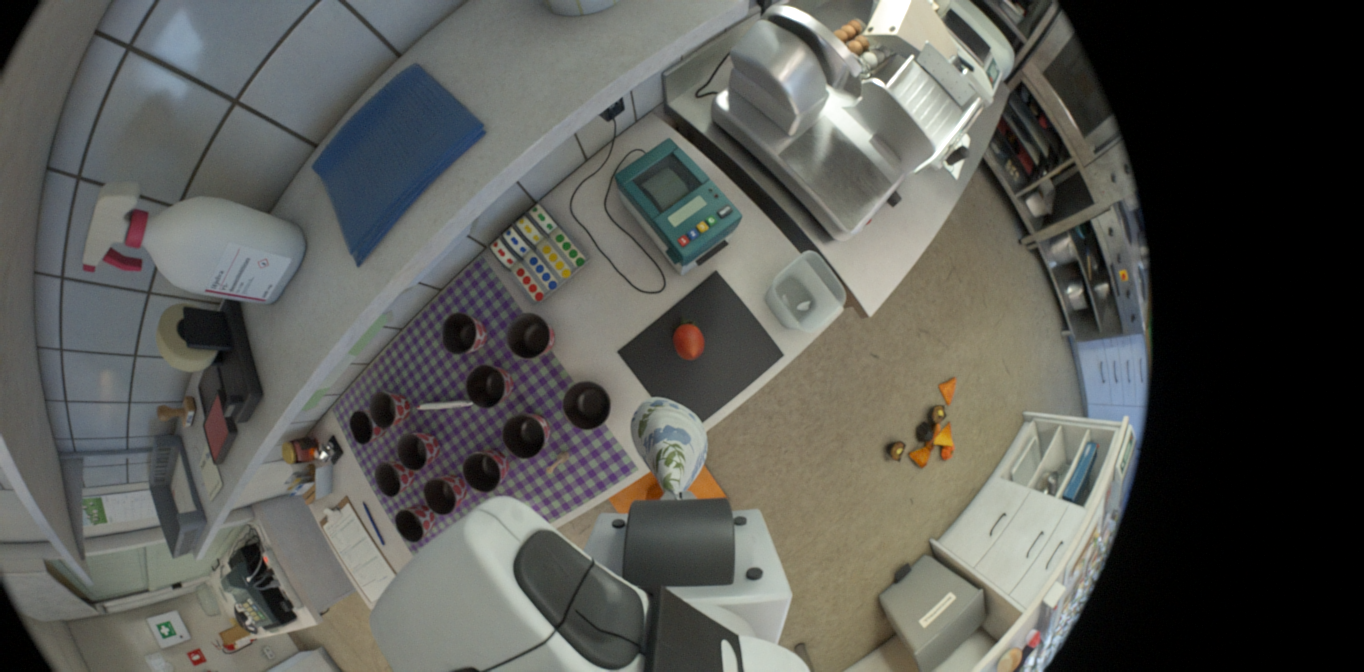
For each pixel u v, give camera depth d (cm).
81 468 24.6
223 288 25.8
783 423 130.4
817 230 57.1
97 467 31.6
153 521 61.0
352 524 86.8
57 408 18.6
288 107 28.2
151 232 17.0
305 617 95.9
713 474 138.1
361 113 28.8
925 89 32.1
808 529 119.5
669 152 55.7
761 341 59.4
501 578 5.1
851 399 120.4
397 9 26.5
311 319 30.3
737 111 56.9
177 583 107.1
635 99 63.8
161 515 43.9
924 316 108.8
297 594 97.4
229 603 127.3
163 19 9.9
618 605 5.6
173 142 20.2
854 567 106.8
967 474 87.7
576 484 68.2
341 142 29.5
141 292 27.6
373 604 83.4
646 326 67.0
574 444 69.1
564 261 70.3
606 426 67.5
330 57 26.8
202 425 40.4
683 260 54.7
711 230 52.5
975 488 83.3
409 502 80.7
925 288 109.2
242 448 34.5
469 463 70.4
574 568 6.1
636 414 37.9
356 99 33.3
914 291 111.7
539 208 68.5
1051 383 60.2
